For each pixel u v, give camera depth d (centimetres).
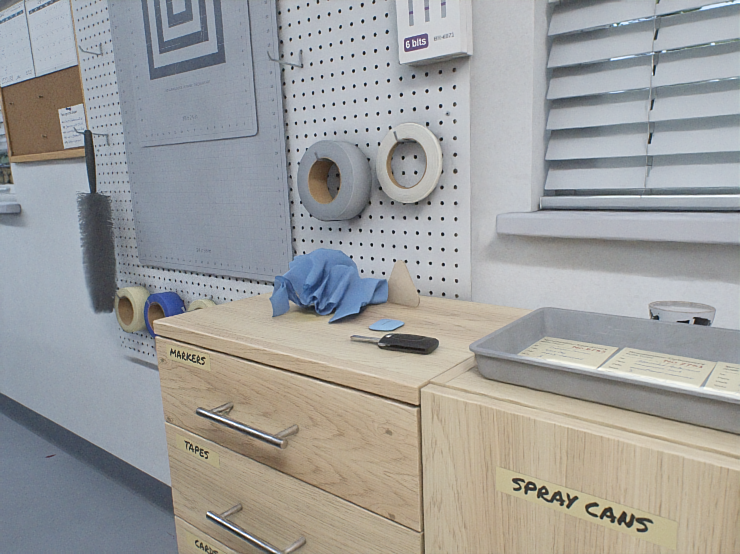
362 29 97.0
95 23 149.9
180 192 137.3
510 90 85.1
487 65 86.7
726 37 69.8
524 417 50.2
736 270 70.9
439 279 95.7
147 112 139.8
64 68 166.9
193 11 122.3
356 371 62.3
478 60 87.5
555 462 49.0
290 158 113.2
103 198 152.7
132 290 151.8
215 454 83.0
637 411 49.1
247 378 75.0
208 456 84.3
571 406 51.0
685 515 43.1
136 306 149.7
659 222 70.8
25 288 218.2
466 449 54.7
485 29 85.9
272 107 112.5
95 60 153.1
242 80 116.3
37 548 162.6
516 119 85.2
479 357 57.3
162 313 149.5
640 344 64.9
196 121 128.2
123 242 160.6
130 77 142.3
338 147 97.0
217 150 125.7
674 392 46.3
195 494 88.6
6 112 198.4
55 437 223.9
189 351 82.7
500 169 88.2
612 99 80.5
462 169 89.5
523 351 64.9
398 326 77.8
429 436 57.3
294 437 70.9
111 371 184.6
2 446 226.4
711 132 73.4
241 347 74.7
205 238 134.1
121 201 157.4
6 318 236.5
